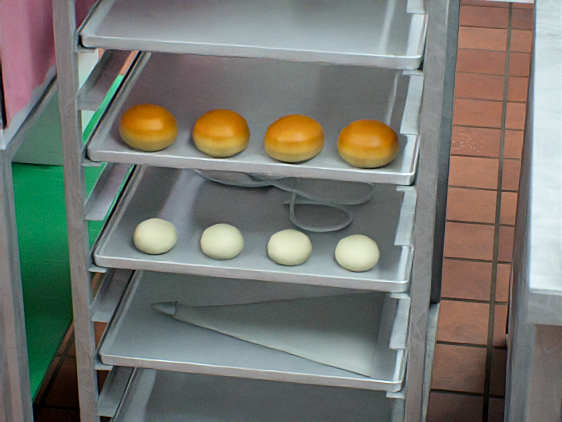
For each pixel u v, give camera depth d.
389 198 2.455
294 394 2.584
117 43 2.094
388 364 2.361
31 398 2.340
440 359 3.016
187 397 2.575
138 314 2.476
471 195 3.589
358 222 2.388
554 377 1.638
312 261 2.287
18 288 2.229
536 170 1.767
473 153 3.773
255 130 2.273
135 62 2.460
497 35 4.407
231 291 2.537
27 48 2.120
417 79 2.234
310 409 2.548
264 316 2.469
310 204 2.436
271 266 2.274
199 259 2.290
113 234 2.351
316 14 2.207
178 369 2.341
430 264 2.173
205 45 2.075
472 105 4.007
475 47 4.332
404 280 2.242
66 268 2.851
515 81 4.137
